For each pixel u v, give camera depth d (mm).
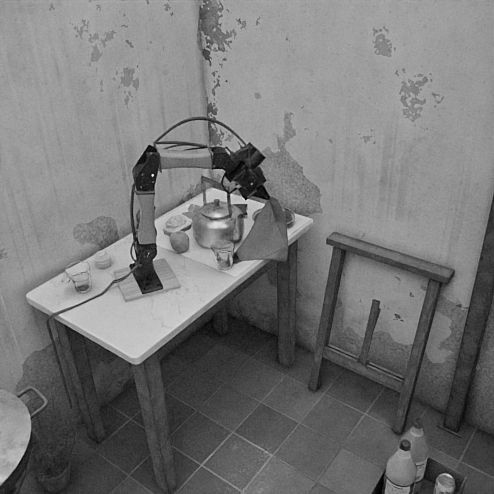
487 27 1633
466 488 2080
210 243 2091
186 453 2258
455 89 1766
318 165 2216
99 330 1749
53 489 2108
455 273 2056
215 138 2492
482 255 1872
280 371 2628
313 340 2686
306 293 2574
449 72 1754
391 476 1887
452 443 2251
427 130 1880
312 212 2340
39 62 1749
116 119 2062
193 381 2595
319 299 2540
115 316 1805
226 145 2470
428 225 2036
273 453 2243
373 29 1840
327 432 2320
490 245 1839
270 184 2414
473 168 1842
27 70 1725
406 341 2339
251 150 1812
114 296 1897
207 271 2003
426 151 1915
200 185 2568
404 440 1850
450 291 2102
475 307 1975
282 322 2520
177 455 2252
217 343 2810
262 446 2273
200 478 2159
